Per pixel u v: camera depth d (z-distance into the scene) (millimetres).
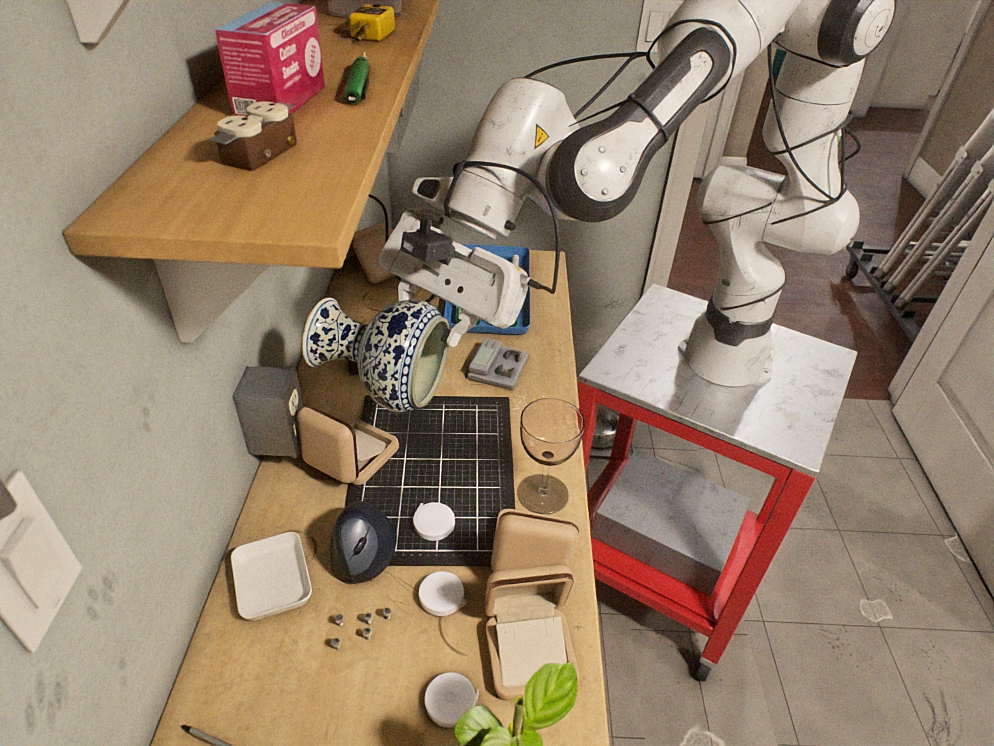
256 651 733
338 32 902
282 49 637
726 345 1259
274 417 848
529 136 777
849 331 2766
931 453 2156
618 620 1758
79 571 524
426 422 1002
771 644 1725
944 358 2125
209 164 583
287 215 521
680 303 1503
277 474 920
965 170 2417
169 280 636
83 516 534
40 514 475
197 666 719
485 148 784
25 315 457
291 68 660
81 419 525
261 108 593
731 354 1264
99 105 528
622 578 1614
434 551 834
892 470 2195
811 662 1694
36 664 486
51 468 492
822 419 1238
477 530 860
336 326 811
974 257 2062
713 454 2217
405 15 981
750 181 1100
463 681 705
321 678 714
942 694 1646
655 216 1941
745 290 1181
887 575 1894
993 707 1627
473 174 784
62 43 481
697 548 1552
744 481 2134
